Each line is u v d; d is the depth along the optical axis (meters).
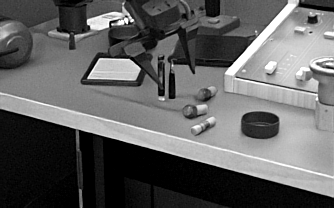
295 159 1.145
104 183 2.240
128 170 2.090
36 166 2.063
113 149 2.081
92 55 1.597
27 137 2.004
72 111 1.323
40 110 1.362
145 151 2.036
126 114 1.307
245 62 1.414
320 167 1.120
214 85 1.431
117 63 1.526
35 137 2.037
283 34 1.482
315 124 1.259
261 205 1.892
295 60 1.400
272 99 1.355
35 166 2.059
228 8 1.840
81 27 1.699
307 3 1.563
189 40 1.262
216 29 1.699
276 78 1.360
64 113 1.333
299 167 1.122
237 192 1.918
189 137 1.219
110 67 1.505
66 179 2.209
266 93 1.358
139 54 1.229
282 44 1.452
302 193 1.818
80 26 1.697
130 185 2.188
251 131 1.209
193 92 1.399
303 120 1.278
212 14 1.765
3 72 1.505
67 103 1.354
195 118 1.289
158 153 2.015
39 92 1.404
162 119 1.286
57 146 2.141
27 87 1.428
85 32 1.711
